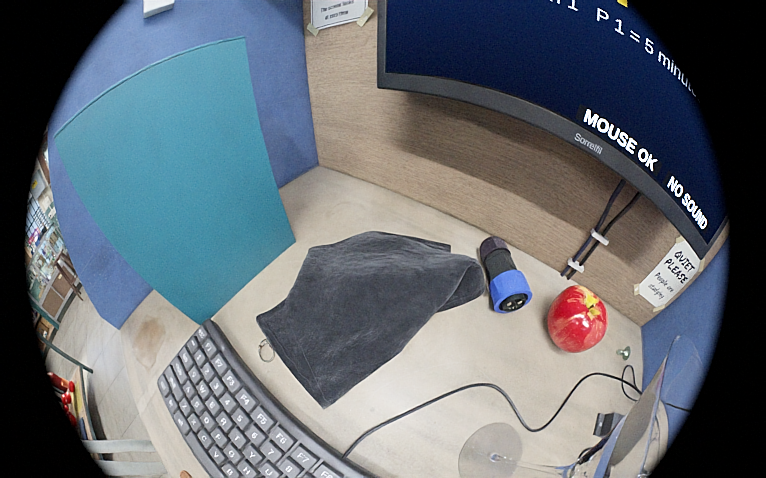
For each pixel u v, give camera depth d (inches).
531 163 8.30
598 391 5.05
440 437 5.49
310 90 13.23
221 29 5.26
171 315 8.02
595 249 7.89
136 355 5.72
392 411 6.31
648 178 2.63
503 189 10.24
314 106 14.19
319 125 15.32
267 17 6.76
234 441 4.22
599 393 4.95
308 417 5.99
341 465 4.35
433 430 5.71
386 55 6.14
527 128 7.36
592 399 4.91
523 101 4.69
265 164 7.95
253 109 6.10
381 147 13.53
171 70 2.65
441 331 8.50
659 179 2.22
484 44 4.06
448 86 5.90
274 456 4.16
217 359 6.22
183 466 2.89
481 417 5.84
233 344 7.64
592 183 6.44
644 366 4.40
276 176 15.34
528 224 10.38
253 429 4.70
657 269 4.61
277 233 10.42
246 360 7.24
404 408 6.38
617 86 2.00
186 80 3.32
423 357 7.76
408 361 7.66
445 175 12.09
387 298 8.45
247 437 4.57
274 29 7.79
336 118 13.91
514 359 7.31
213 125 5.12
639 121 2.00
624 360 5.52
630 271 6.39
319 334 7.99
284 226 10.65
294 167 16.46
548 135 6.85
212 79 4.07
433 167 12.24
